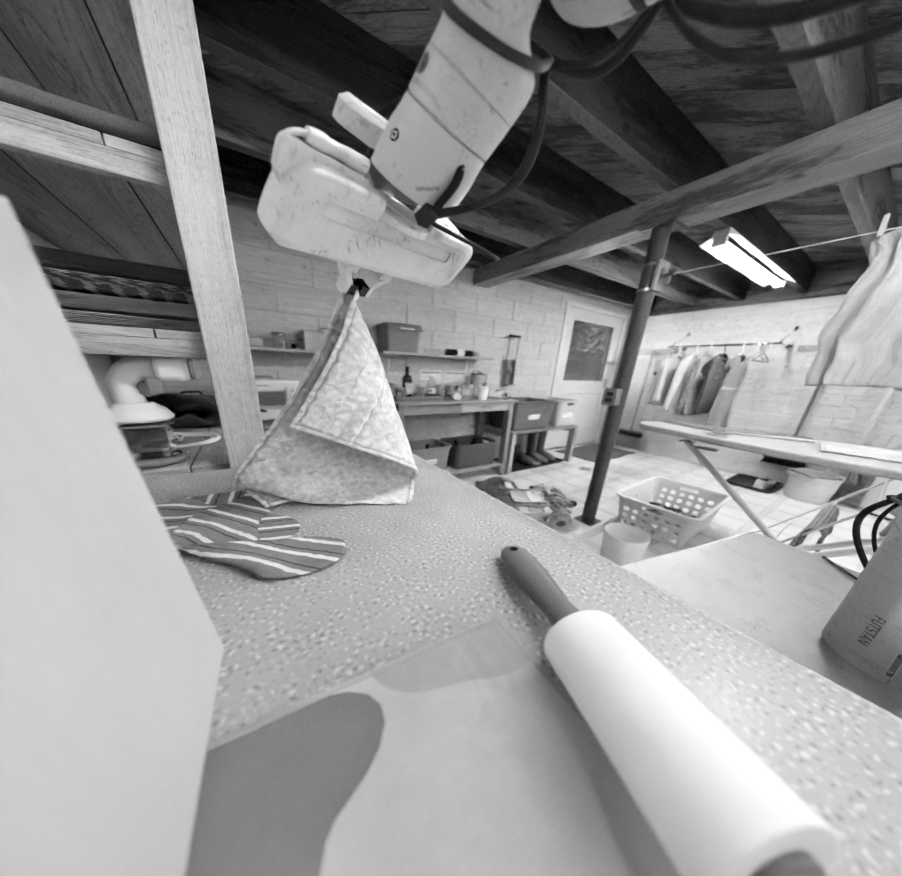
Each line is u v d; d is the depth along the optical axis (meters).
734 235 1.523
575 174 1.406
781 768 0.148
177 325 0.544
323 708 0.163
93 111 0.411
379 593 0.252
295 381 1.625
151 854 0.094
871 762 0.151
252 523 0.347
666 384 2.965
